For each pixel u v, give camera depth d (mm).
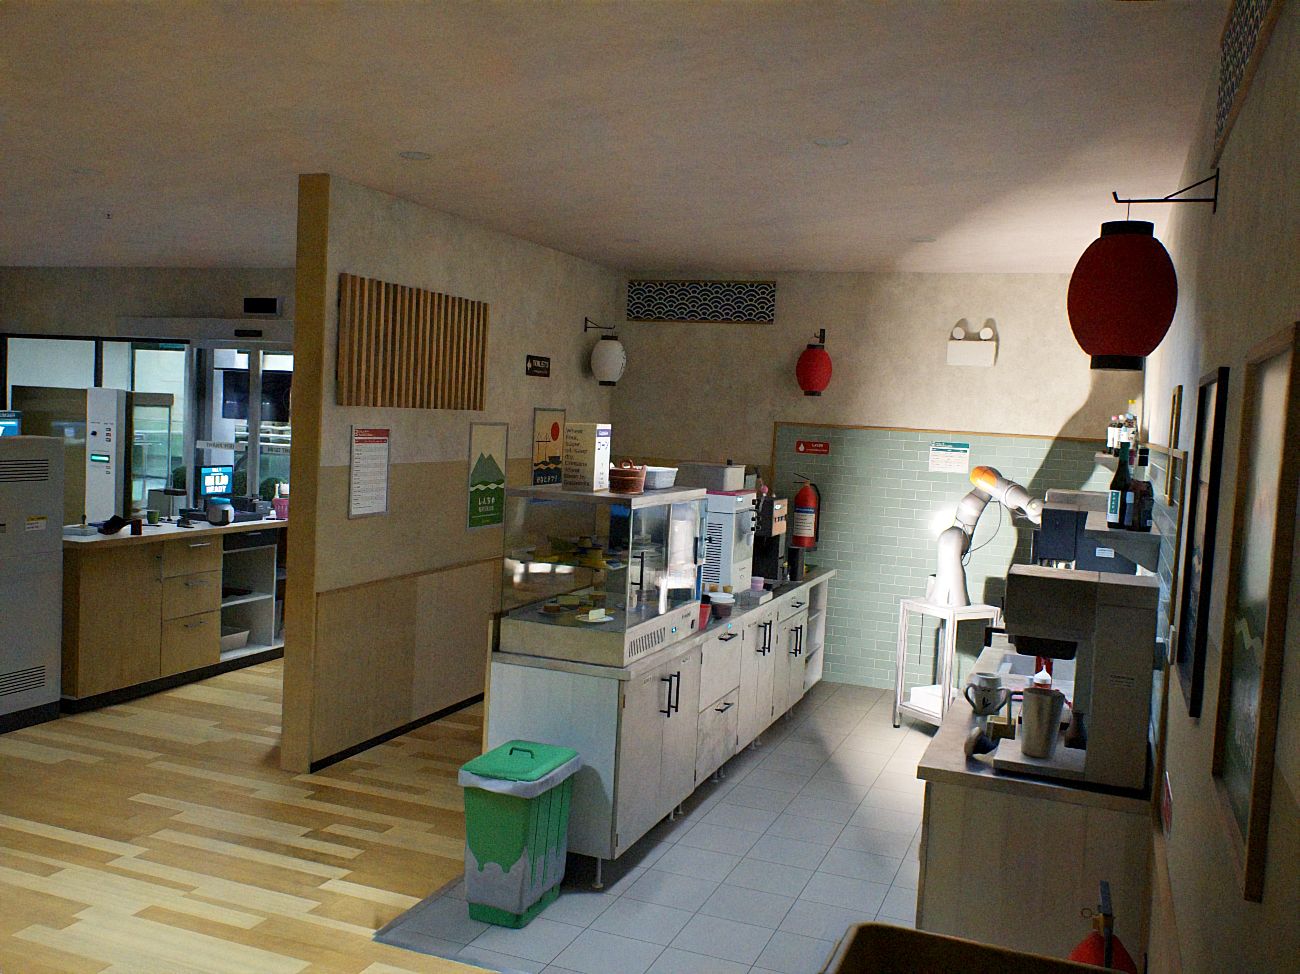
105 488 10267
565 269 7756
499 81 3680
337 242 5477
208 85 3915
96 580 6360
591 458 4466
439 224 6284
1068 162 4380
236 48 3472
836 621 8082
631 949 3934
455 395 6511
